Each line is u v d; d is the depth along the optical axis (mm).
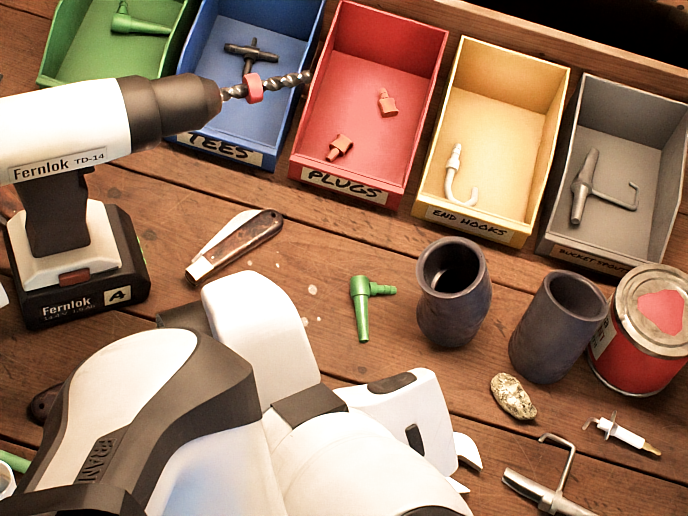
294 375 720
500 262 1134
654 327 1022
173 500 523
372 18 1174
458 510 551
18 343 1024
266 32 1227
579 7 1248
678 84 1159
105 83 858
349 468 576
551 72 1171
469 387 1065
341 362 1059
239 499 540
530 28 1152
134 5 1219
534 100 1211
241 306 716
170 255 1088
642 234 1168
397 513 533
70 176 889
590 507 1024
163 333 562
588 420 1049
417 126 1195
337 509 555
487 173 1178
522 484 1009
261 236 1096
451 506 548
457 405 1054
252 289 731
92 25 1199
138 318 1052
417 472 566
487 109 1218
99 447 487
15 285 1034
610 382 1076
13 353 1019
